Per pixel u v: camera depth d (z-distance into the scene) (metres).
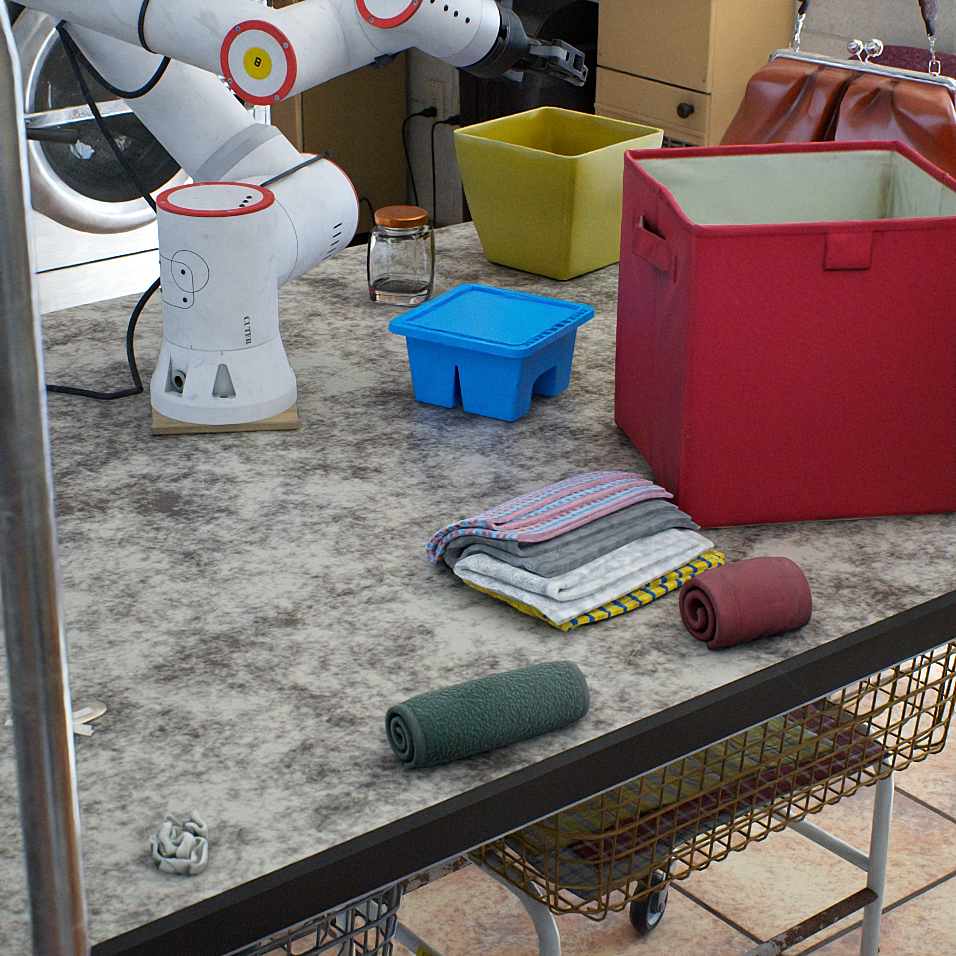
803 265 1.787
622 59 4.539
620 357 2.061
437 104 5.509
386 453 2.037
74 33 2.174
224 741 1.529
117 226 3.532
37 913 0.803
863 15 4.304
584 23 4.670
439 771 1.493
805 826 2.583
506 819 1.497
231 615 1.715
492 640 1.678
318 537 1.856
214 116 2.158
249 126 2.170
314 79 1.974
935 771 3.234
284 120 5.429
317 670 1.630
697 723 1.600
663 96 4.465
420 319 2.139
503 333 2.102
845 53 4.367
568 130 2.659
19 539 0.739
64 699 0.771
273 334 2.096
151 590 1.756
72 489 1.950
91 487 1.955
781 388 1.830
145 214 3.559
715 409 1.829
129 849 1.398
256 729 1.545
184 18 1.960
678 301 1.826
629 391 2.042
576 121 2.648
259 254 2.046
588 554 1.740
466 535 1.766
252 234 2.031
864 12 4.300
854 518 1.899
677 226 1.815
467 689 1.509
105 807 1.446
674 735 1.587
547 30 4.609
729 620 1.647
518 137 2.639
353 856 1.412
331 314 2.422
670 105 4.455
